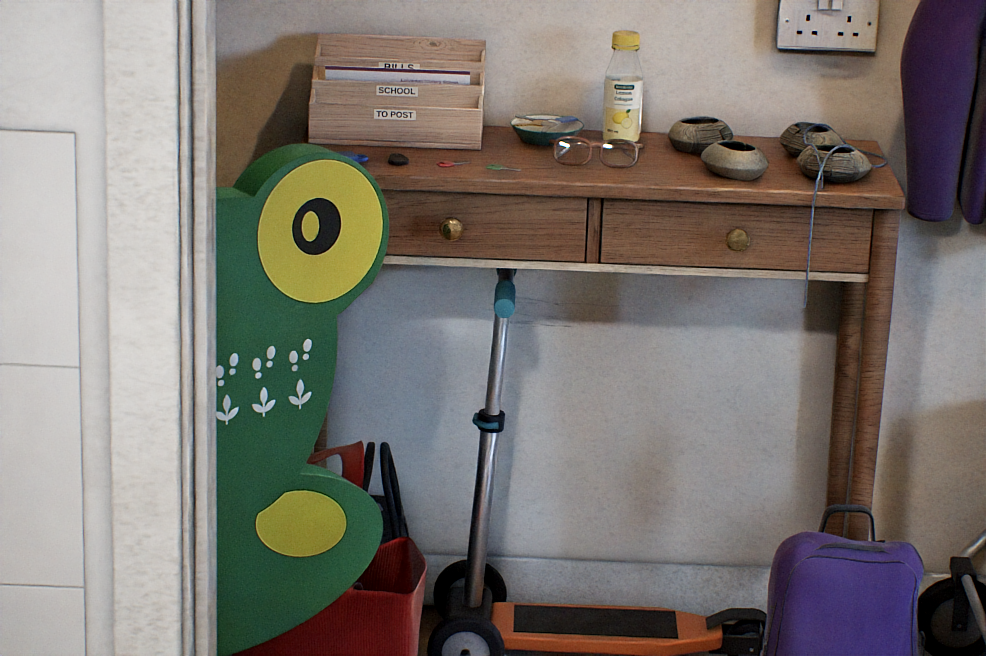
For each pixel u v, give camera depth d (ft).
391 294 12.480
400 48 11.932
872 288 11.364
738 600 12.941
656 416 12.662
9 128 6.488
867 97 12.104
